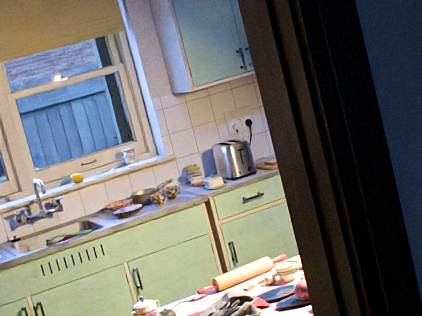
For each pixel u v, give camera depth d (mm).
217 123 5405
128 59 5317
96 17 5183
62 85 5203
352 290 1130
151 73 5239
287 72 1120
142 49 5211
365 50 1093
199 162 5371
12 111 5097
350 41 1084
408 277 1132
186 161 5339
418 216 1155
